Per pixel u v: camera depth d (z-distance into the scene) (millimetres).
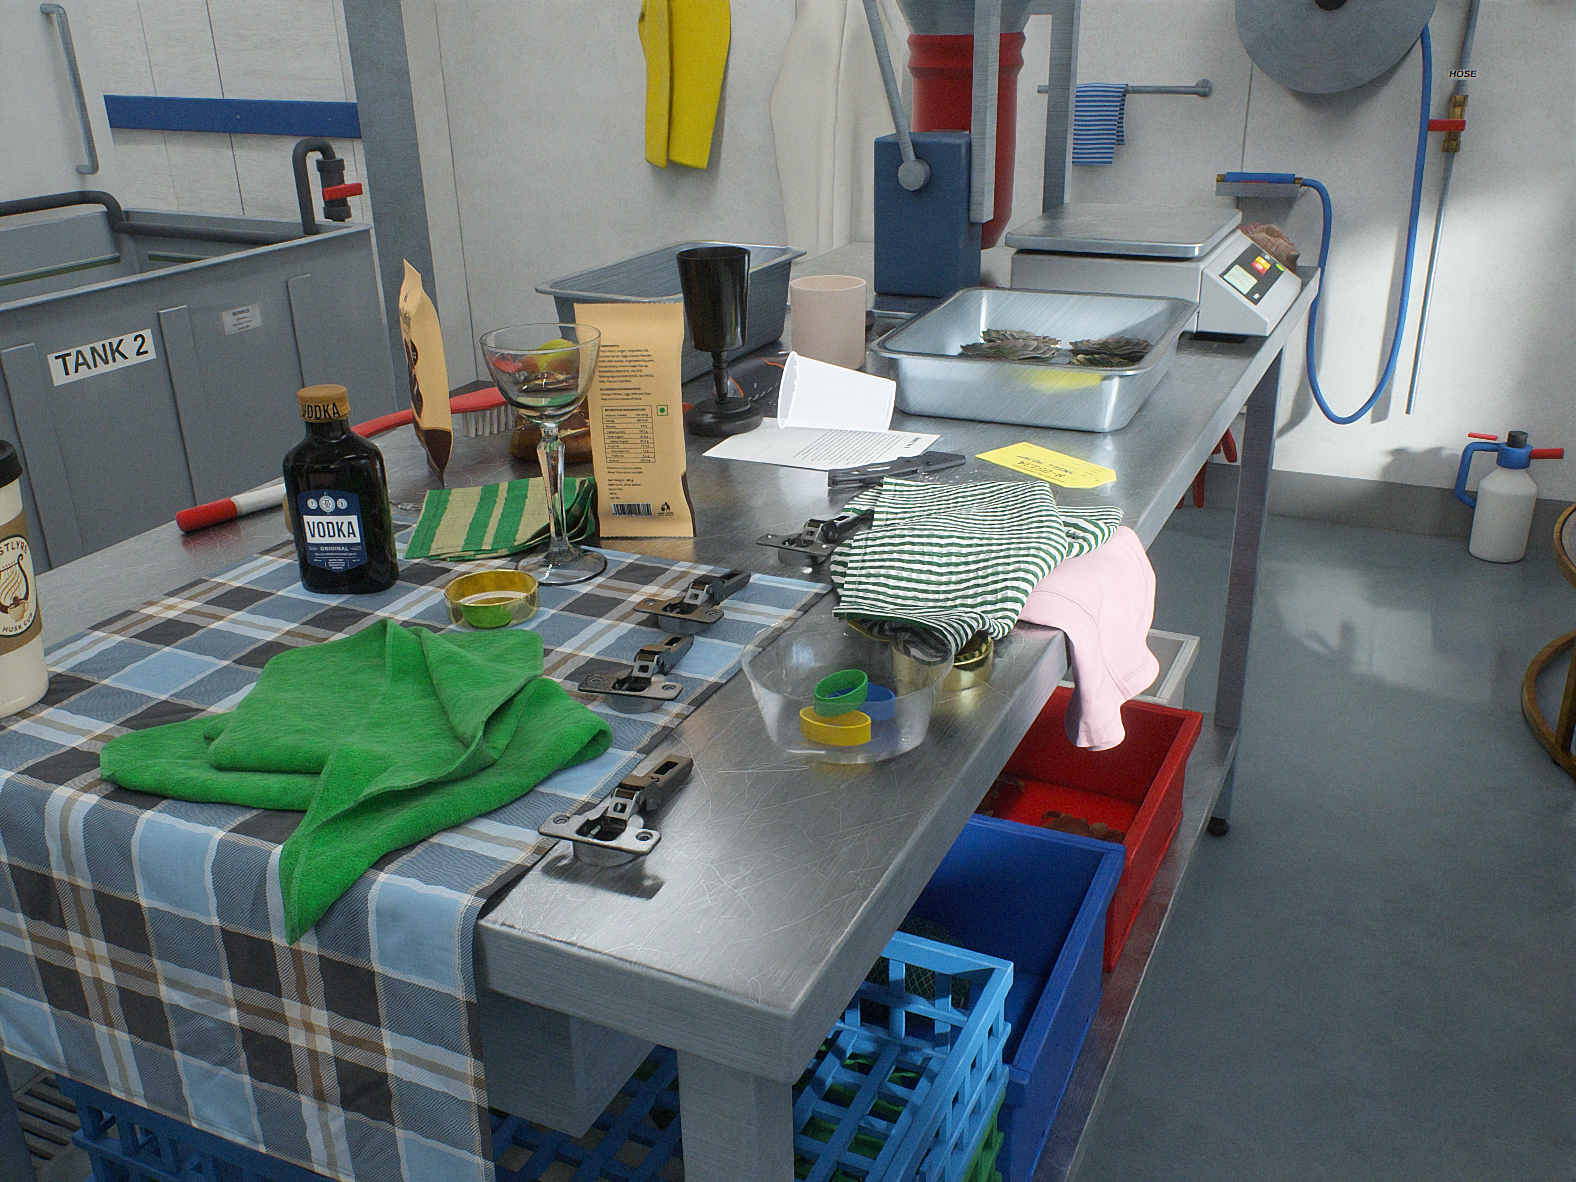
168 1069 786
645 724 809
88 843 741
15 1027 842
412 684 847
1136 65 3419
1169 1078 1815
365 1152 738
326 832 694
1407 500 3506
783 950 620
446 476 1228
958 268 1794
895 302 1804
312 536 968
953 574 957
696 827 712
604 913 648
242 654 904
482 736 726
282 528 1118
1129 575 1026
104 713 836
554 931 636
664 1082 1187
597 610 957
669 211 4090
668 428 1033
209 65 4481
